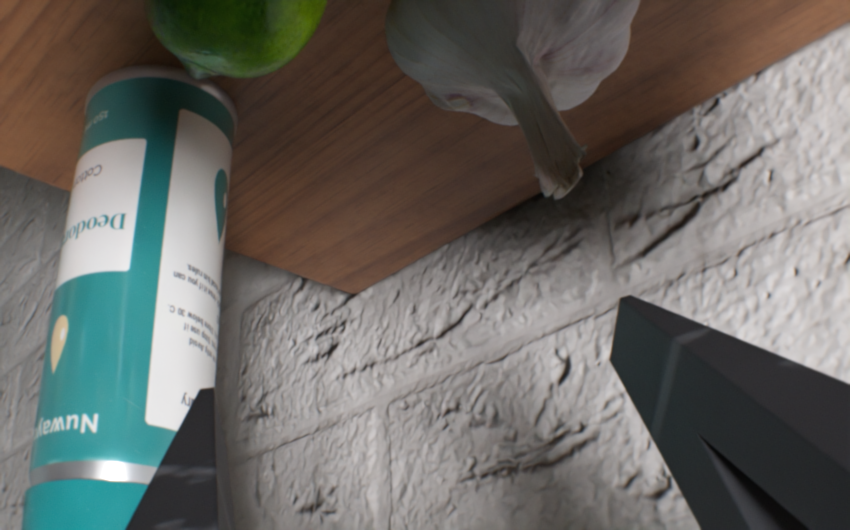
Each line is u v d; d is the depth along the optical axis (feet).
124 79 0.883
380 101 0.954
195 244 0.830
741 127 0.983
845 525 0.270
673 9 0.843
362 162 1.048
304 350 1.484
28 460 2.311
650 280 1.026
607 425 1.001
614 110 0.977
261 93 0.935
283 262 1.244
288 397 1.479
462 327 1.223
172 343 0.774
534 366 1.107
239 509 1.488
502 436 1.111
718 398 0.321
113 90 0.881
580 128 1.004
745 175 0.961
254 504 1.460
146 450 0.721
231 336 1.683
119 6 0.815
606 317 1.048
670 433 0.356
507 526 1.061
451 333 1.236
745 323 0.910
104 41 0.855
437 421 1.204
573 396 1.049
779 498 0.299
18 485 2.320
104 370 0.740
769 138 0.951
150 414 0.735
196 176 0.858
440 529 1.140
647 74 0.926
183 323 0.790
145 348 0.757
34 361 2.487
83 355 0.748
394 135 1.006
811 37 0.876
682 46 0.888
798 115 0.931
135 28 0.842
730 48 0.891
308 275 1.279
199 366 0.792
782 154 0.933
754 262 0.923
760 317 0.899
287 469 1.420
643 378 0.365
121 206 0.813
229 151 0.926
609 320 1.043
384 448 1.272
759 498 0.326
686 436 0.345
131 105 0.866
